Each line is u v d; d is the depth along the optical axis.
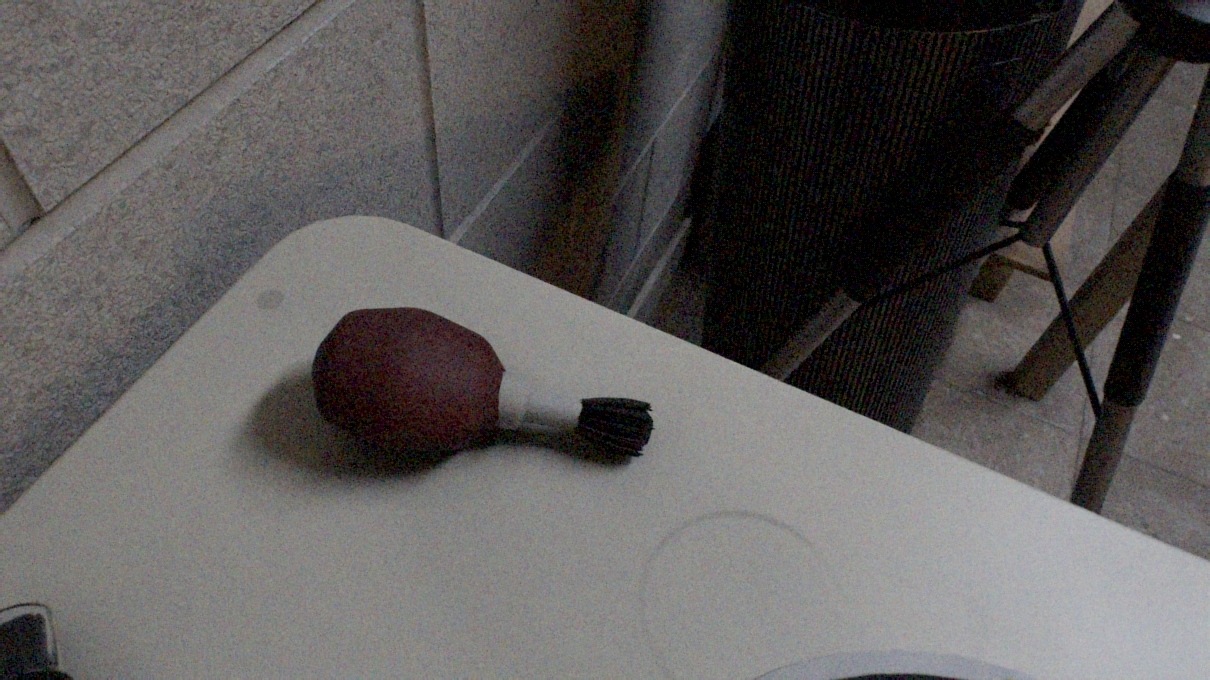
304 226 0.392
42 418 0.293
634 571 0.278
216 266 0.346
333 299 0.333
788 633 0.270
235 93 0.319
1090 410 1.273
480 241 0.595
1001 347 1.330
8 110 0.238
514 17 0.507
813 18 0.554
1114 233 1.508
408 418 0.269
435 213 0.519
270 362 0.313
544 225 0.710
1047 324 1.367
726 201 0.735
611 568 0.278
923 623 0.276
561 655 0.260
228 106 0.317
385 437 0.272
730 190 0.720
